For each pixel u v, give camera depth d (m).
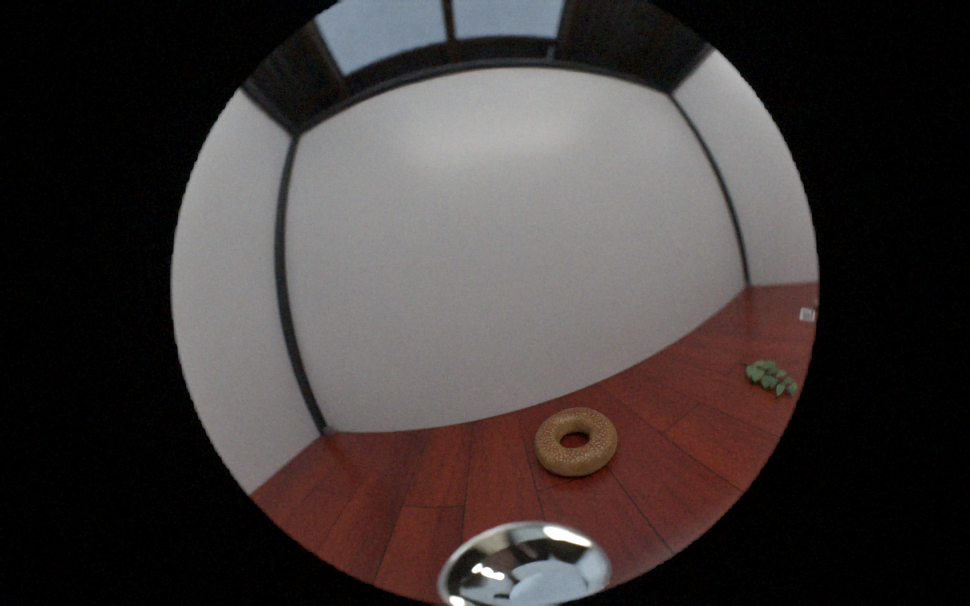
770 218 0.201
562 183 0.325
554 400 0.303
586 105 0.341
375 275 0.302
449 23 0.375
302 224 0.297
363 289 0.300
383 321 0.299
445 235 0.310
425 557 0.061
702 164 0.361
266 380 0.190
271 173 0.242
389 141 0.313
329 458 0.193
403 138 0.315
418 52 0.527
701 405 0.144
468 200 0.315
